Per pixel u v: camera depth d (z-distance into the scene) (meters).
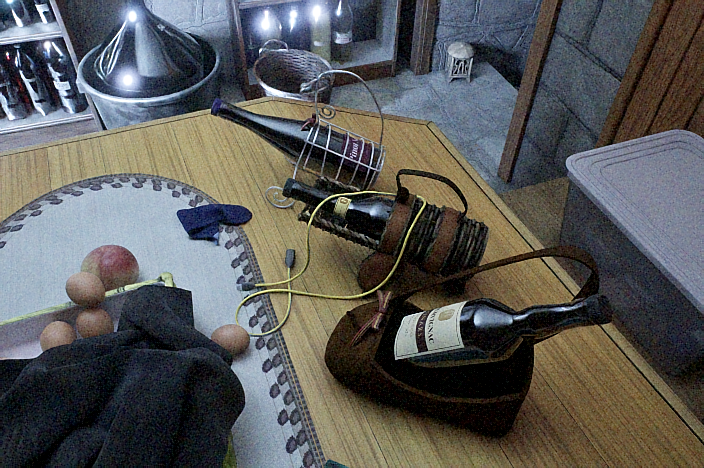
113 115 2.123
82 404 0.659
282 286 0.950
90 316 0.791
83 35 2.421
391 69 2.806
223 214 1.048
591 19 1.687
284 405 0.803
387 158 1.185
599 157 1.299
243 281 0.954
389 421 0.791
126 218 1.051
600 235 1.438
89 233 1.024
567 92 1.854
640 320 1.296
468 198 1.105
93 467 0.614
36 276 0.955
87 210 1.063
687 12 1.365
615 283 1.358
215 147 1.201
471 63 2.735
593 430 0.788
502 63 2.995
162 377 0.656
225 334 0.831
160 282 0.837
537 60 1.921
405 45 2.913
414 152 1.200
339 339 0.795
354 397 0.815
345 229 0.879
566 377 0.843
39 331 0.816
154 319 0.733
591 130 1.795
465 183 1.135
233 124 1.257
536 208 1.541
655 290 1.355
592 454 0.765
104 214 1.057
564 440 0.778
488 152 2.432
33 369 0.662
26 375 0.662
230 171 1.149
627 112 1.606
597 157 1.299
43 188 1.105
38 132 2.388
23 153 1.175
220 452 0.655
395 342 0.750
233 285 0.948
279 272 0.970
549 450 0.768
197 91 2.112
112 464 0.610
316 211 0.878
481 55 2.905
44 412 0.657
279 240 1.021
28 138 2.391
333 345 0.799
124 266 0.891
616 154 1.307
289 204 1.086
